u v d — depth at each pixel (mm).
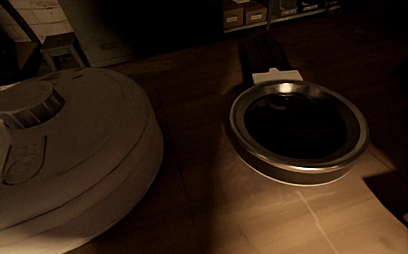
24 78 1738
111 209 127
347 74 229
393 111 186
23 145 116
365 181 143
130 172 128
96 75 166
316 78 229
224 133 184
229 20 2163
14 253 115
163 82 250
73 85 155
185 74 258
